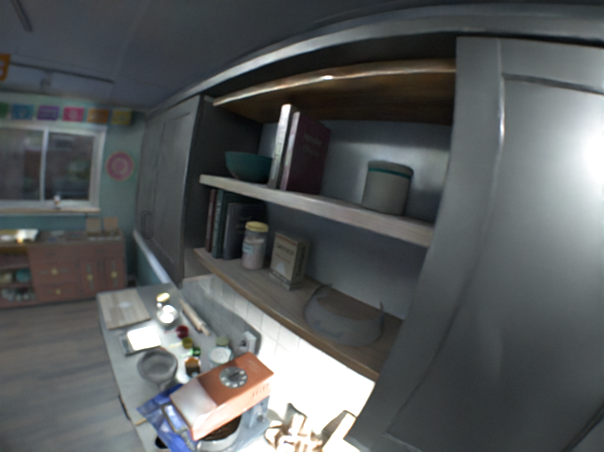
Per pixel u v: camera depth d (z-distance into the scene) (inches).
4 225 55.57
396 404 11.01
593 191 5.07
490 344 8.22
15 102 48.56
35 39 23.00
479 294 8.92
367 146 25.74
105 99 75.54
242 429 25.97
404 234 13.55
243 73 20.28
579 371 4.67
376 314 23.41
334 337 18.46
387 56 13.06
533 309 6.96
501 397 7.20
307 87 19.39
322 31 29.11
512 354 7.33
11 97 46.37
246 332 40.36
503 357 7.63
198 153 30.01
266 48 37.61
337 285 28.68
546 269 6.71
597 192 4.93
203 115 28.85
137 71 49.90
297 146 23.06
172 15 26.95
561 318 5.88
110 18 24.41
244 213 31.98
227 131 32.63
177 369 32.87
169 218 34.65
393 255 23.94
